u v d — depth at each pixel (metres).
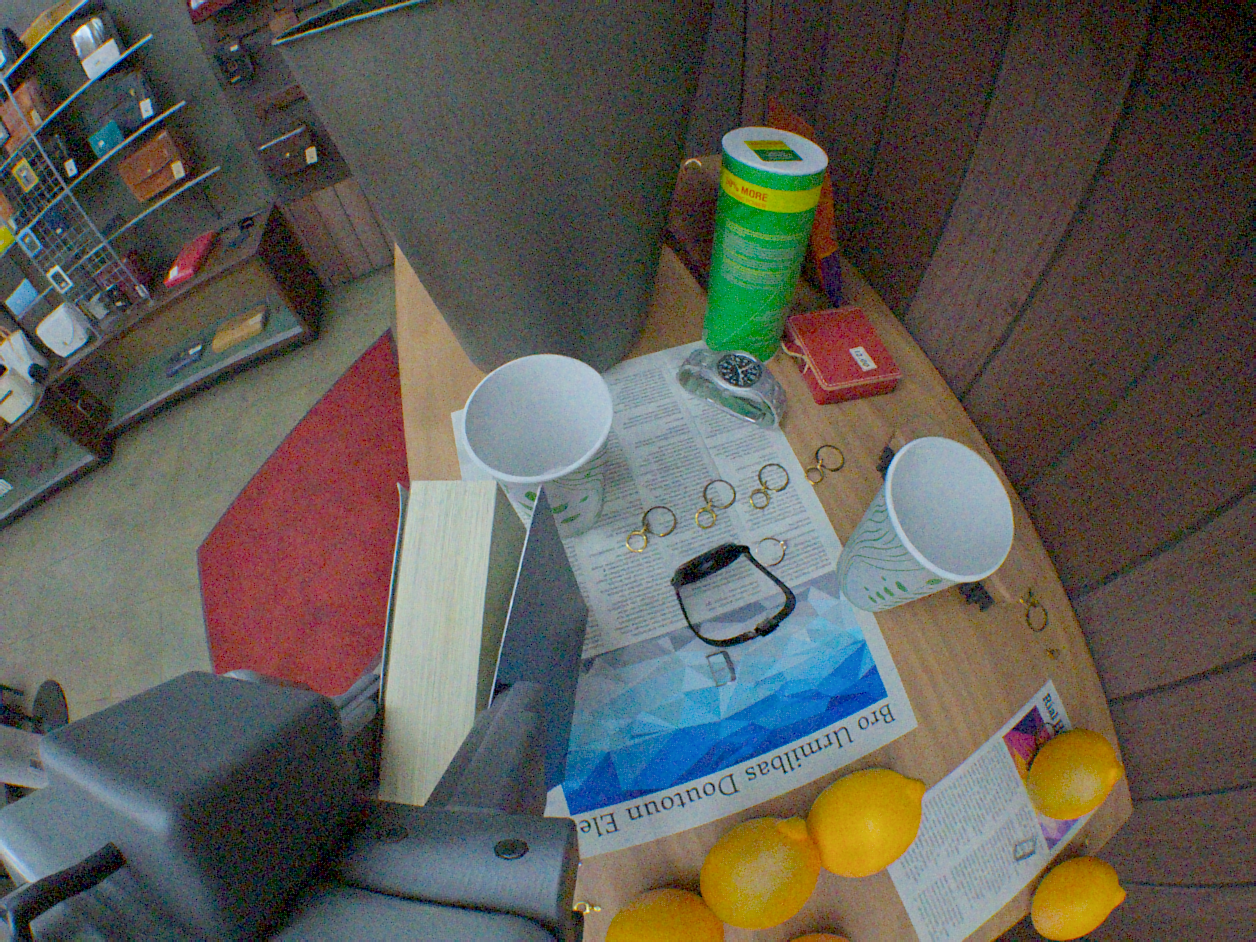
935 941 0.179
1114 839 0.188
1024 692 0.250
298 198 1.528
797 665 0.287
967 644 0.275
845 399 0.371
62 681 1.149
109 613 1.283
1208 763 0.114
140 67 0.764
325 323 1.812
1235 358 0.107
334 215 1.653
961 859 0.205
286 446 1.527
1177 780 0.140
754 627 0.302
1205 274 0.113
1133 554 0.209
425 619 0.144
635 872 0.238
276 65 1.076
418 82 0.178
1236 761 0.088
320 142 1.382
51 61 0.562
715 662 0.295
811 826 0.212
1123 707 0.212
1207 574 0.143
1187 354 0.142
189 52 0.881
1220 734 0.111
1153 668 0.186
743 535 0.332
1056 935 0.126
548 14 0.153
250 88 1.100
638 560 0.332
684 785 0.261
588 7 0.153
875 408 0.370
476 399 0.273
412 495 0.165
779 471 0.352
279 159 1.285
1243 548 0.114
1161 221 0.130
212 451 1.570
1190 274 0.124
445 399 0.413
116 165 1.044
